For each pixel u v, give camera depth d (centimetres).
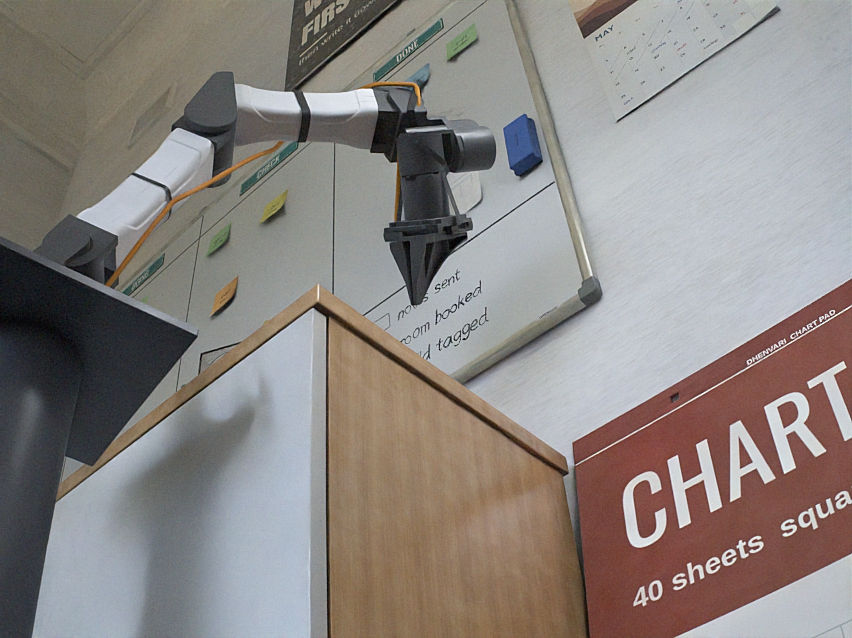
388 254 162.2
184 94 307.0
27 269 74.5
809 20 122.5
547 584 94.0
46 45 360.5
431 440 91.3
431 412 94.1
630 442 106.6
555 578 95.9
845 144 107.7
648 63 141.8
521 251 137.9
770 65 123.6
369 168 183.3
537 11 174.2
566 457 113.8
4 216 321.0
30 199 336.3
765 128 118.4
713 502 92.4
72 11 354.2
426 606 76.7
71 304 77.8
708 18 137.3
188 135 105.2
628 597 92.2
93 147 361.6
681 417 103.3
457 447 94.5
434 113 177.1
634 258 123.3
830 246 102.2
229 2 332.6
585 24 159.6
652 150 131.6
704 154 124.0
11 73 356.2
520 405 123.9
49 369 77.0
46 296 76.9
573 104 150.5
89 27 360.4
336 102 117.7
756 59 126.1
